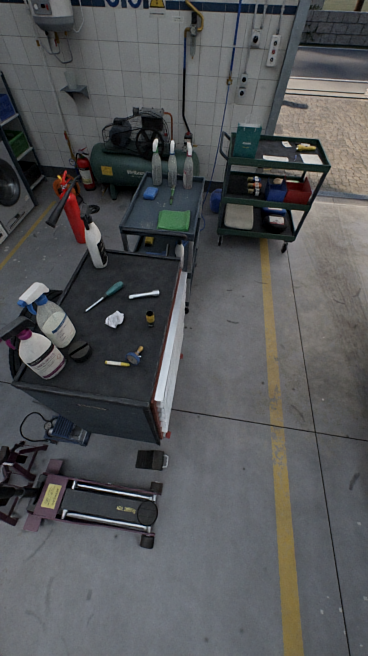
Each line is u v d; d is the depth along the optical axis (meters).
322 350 1.990
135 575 1.234
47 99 2.794
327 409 1.721
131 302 1.003
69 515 1.364
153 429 1.040
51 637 1.115
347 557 1.286
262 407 1.721
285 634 1.132
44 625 1.135
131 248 2.673
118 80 2.568
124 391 0.792
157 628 1.136
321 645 1.116
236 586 1.218
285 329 2.101
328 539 1.325
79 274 1.089
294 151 2.139
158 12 2.155
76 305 0.989
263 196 2.330
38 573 1.232
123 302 1.002
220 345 2.000
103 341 0.896
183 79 2.460
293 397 1.765
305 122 5.034
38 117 2.953
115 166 2.858
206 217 3.033
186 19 2.166
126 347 0.883
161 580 1.225
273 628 1.142
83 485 1.358
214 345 1.999
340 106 5.699
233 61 2.331
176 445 1.574
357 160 4.047
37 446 1.557
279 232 2.526
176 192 1.750
